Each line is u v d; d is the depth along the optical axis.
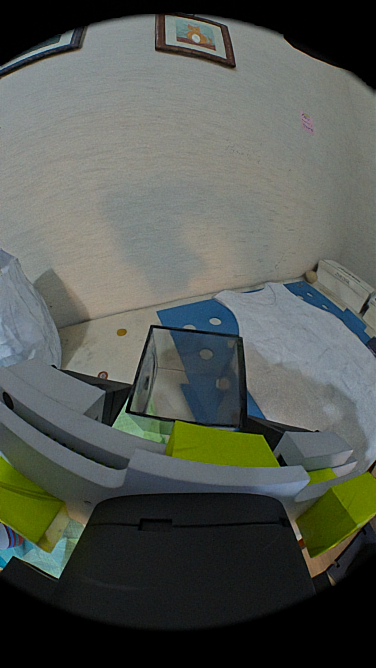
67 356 0.391
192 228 0.439
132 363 0.380
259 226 0.492
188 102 0.198
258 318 0.470
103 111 0.175
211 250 0.501
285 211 0.477
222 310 0.507
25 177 0.210
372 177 0.292
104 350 0.408
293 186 0.415
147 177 0.320
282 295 0.563
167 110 0.209
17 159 0.170
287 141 0.293
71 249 0.366
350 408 0.233
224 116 0.235
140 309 0.526
